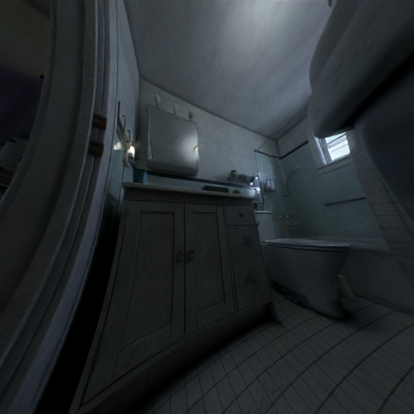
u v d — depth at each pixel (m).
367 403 0.449
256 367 0.487
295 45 1.267
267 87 1.508
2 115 0.774
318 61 0.469
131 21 1.093
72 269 0.361
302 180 1.875
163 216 0.564
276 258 0.922
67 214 0.376
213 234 0.651
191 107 1.575
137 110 1.179
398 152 0.328
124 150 0.753
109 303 0.415
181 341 0.467
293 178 1.993
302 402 0.425
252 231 0.773
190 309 0.503
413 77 0.312
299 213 1.887
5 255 0.332
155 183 1.078
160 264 0.504
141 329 0.434
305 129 1.895
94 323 0.545
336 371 0.503
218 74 1.352
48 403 0.420
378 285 0.911
